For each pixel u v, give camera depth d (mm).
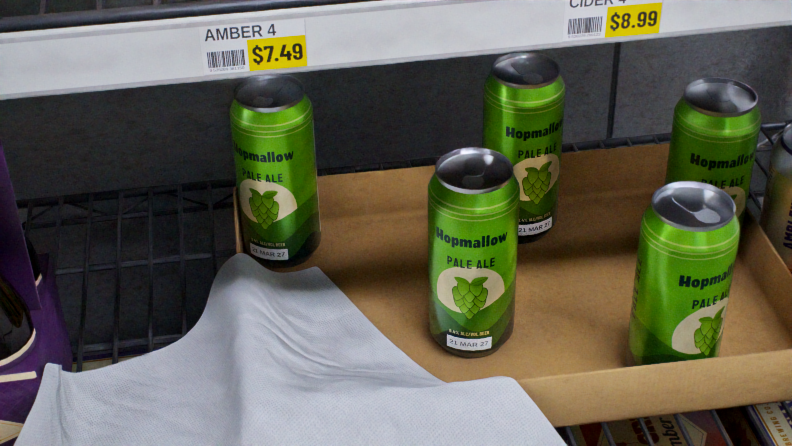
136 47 602
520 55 1022
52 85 606
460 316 921
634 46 1218
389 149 1242
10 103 1148
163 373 952
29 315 825
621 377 873
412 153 1249
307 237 1033
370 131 1226
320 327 982
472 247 883
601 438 1042
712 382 889
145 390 936
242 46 610
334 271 1045
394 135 1233
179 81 616
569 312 995
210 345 958
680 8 637
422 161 1190
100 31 594
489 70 1208
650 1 632
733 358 878
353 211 1100
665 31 644
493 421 847
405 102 1213
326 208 1094
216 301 970
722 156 953
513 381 861
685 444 1035
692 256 827
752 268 1022
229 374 909
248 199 1009
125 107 1168
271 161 978
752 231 1014
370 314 998
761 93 1274
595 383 873
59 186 1206
